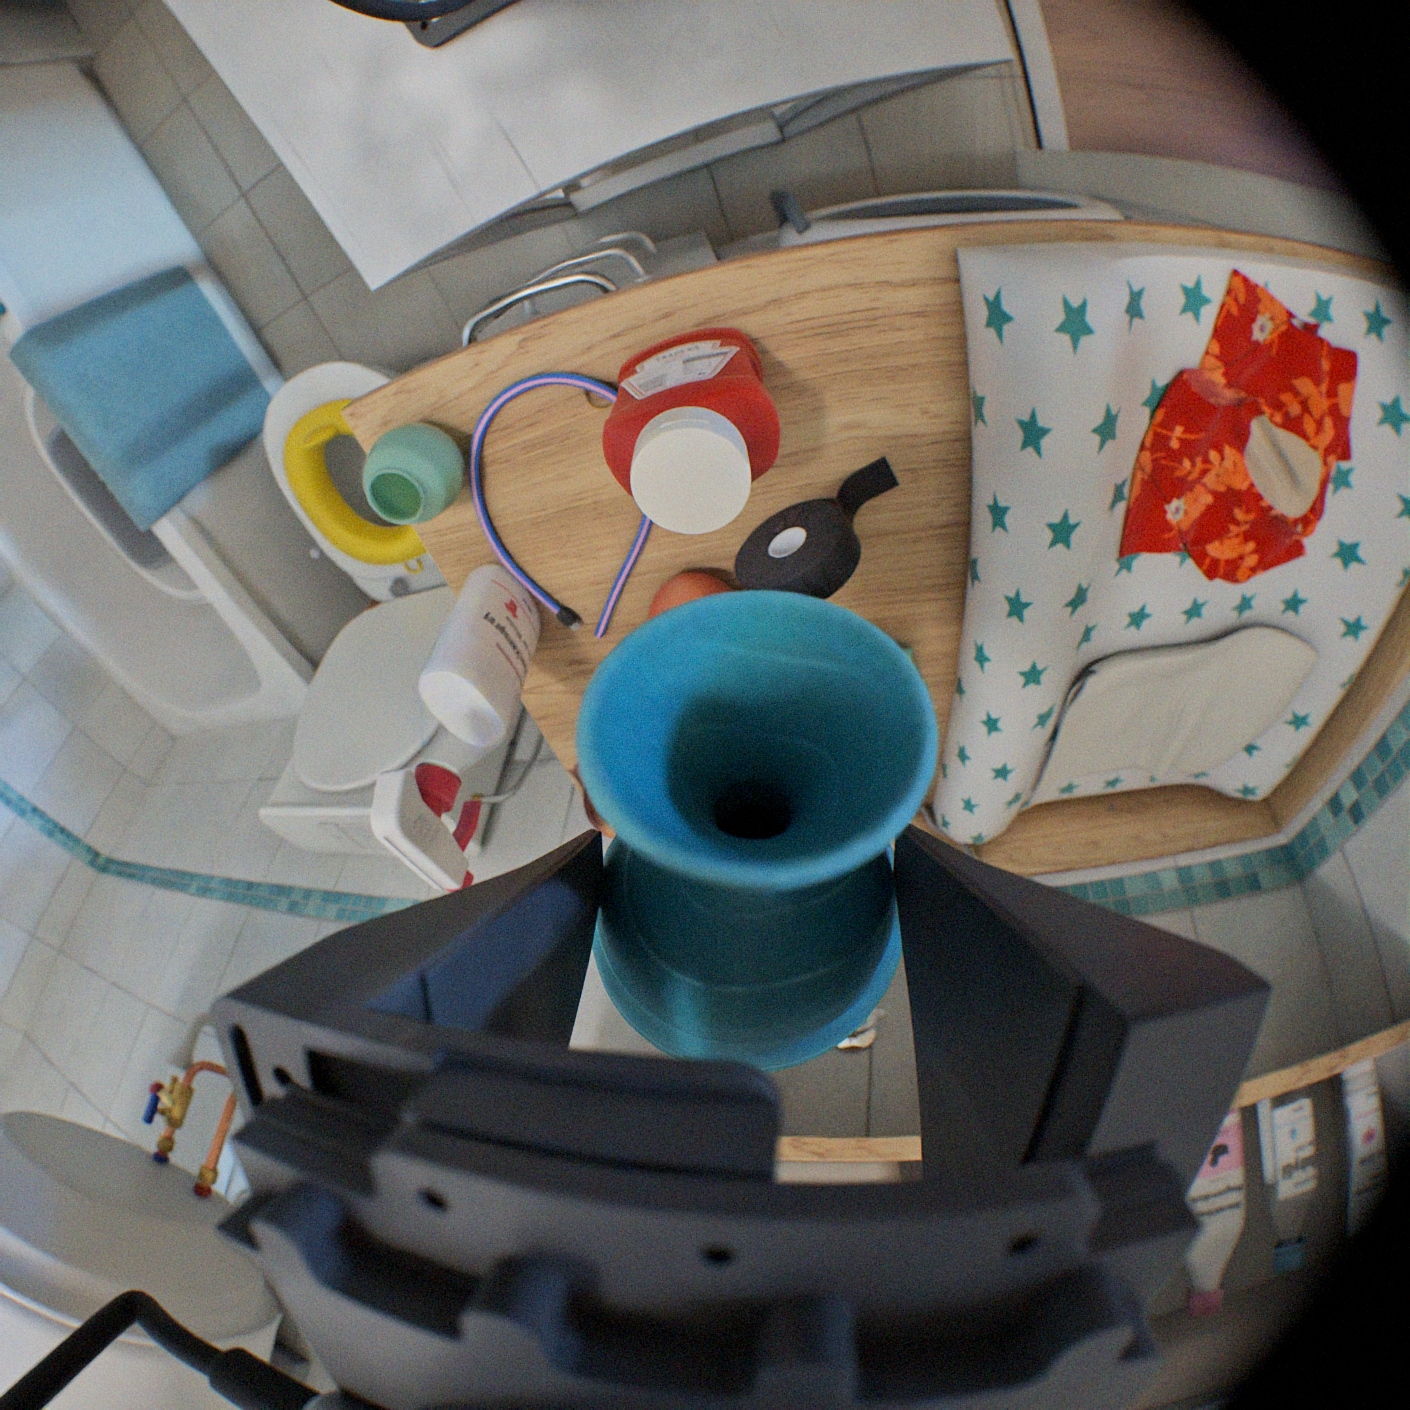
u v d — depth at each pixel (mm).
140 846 1294
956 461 305
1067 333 171
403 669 943
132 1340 222
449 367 341
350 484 1094
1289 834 318
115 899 1187
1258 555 212
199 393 944
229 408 1017
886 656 69
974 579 340
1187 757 363
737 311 277
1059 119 412
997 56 123
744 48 172
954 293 226
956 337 246
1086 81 327
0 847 1062
